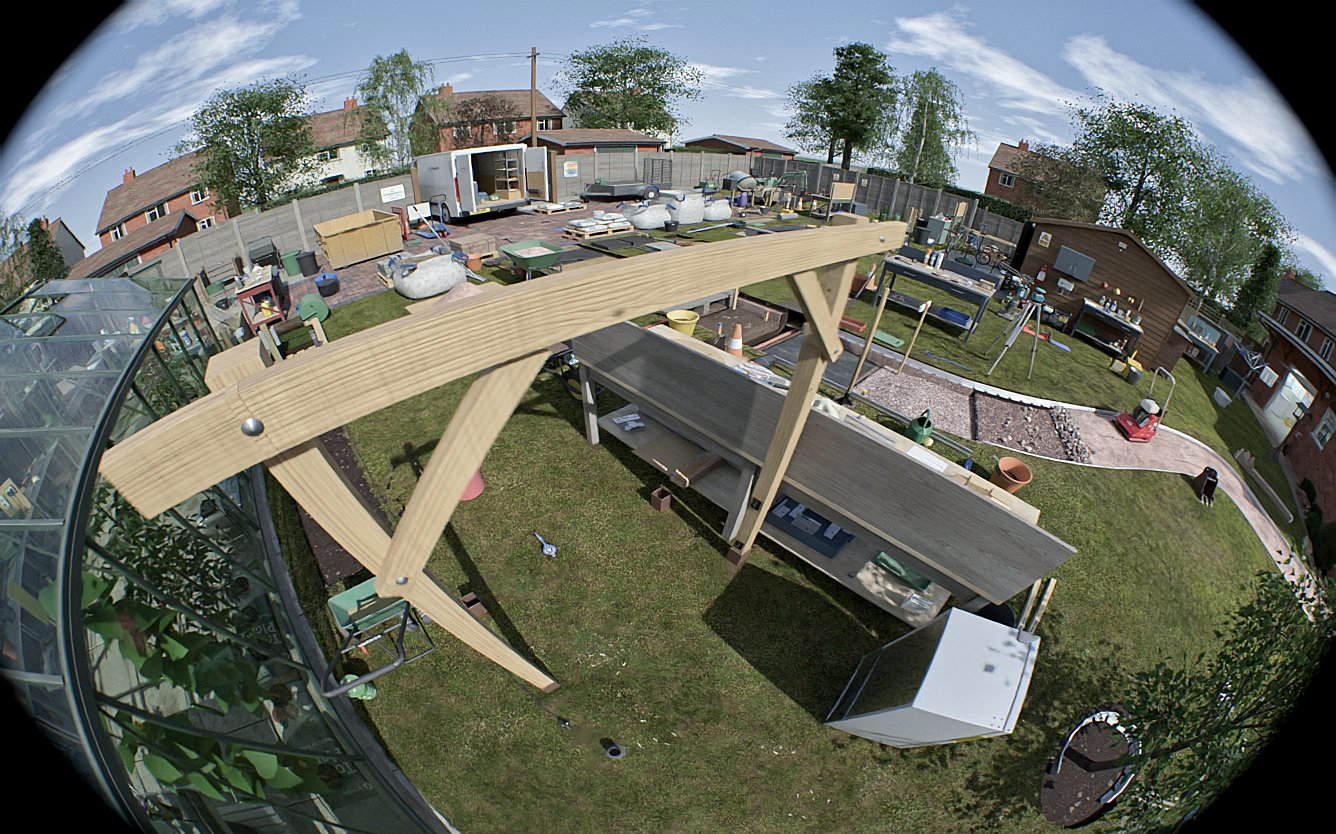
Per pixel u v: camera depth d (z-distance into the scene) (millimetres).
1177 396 4345
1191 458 3079
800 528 2325
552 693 1665
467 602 1987
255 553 2059
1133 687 1148
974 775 1074
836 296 1150
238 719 1064
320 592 1941
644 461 3034
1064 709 1247
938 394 4060
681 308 5206
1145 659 1290
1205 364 5896
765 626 2017
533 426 3306
